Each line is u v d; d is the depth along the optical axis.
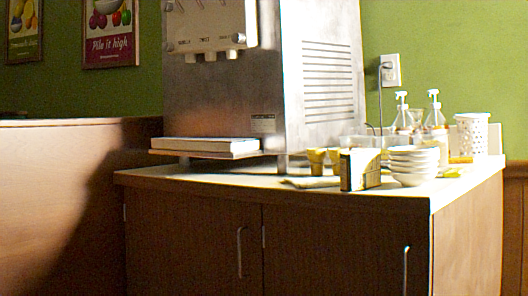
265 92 1.598
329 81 1.744
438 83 1.791
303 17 1.679
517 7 1.632
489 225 1.431
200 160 2.037
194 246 1.519
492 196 1.473
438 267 1.094
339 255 1.213
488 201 1.435
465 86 1.724
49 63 3.422
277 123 1.557
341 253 1.211
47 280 1.527
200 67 1.784
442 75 1.785
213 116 1.722
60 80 3.318
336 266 1.214
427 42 1.836
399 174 1.195
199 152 1.562
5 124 1.521
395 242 1.126
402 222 1.122
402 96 1.732
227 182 1.453
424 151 1.179
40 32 3.501
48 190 1.587
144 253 1.654
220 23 1.675
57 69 3.353
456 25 1.771
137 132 1.872
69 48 3.287
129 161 1.828
